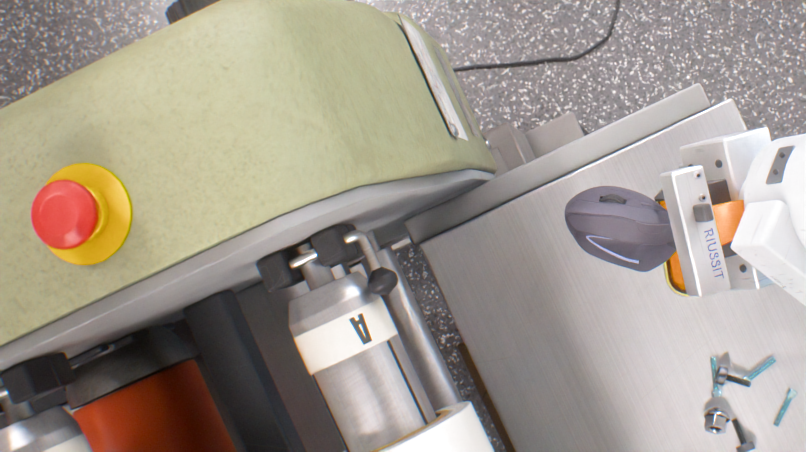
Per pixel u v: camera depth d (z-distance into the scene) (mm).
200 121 777
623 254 1082
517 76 2116
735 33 2120
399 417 897
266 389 1057
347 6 957
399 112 945
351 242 920
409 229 1213
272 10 832
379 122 900
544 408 1188
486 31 2122
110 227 767
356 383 895
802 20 2122
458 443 890
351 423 897
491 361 1191
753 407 1187
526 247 1200
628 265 1089
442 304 2087
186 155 772
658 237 1043
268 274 905
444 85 1215
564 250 1199
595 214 1036
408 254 2094
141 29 2124
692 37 2120
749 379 1182
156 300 853
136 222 769
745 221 901
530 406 1188
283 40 825
